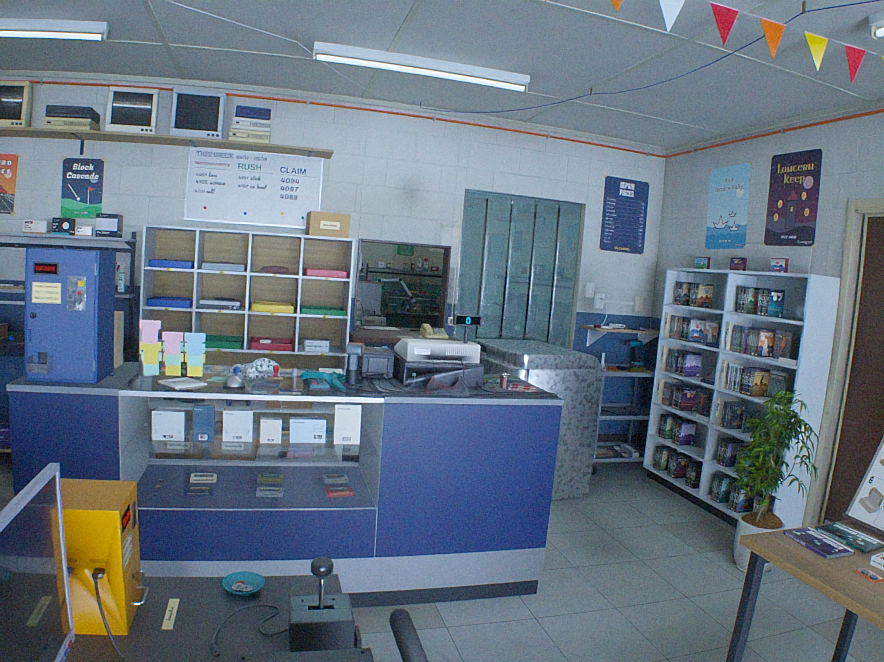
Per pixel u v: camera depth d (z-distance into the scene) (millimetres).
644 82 3207
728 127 3876
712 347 3819
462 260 9934
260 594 1200
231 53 3204
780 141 3554
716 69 2852
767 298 3395
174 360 2222
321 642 1019
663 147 4703
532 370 3664
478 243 9217
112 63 3364
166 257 3848
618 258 4744
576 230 4754
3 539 621
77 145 3609
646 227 4778
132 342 3781
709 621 2470
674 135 4284
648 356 4908
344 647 1032
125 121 3452
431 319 9853
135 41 2992
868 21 2024
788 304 3473
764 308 3410
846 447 3100
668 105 3574
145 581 1187
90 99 3590
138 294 3841
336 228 3848
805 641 2291
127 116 3451
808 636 2328
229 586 1210
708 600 2655
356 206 4153
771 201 3636
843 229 3098
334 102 4019
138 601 1105
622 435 4967
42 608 732
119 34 2877
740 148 3911
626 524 3543
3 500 2998
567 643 2289
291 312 3800
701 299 4028
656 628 2413
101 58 3262
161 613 1082
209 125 3592
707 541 3331
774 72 2759
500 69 3251
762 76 2842
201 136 3581
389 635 2271
